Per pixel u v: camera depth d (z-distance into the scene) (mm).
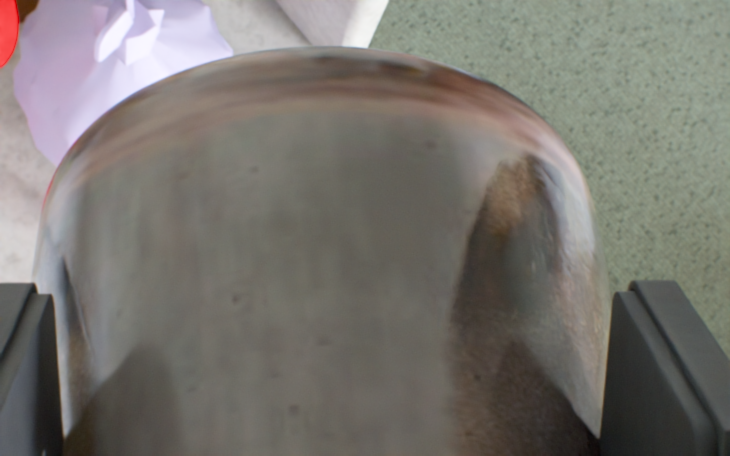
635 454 155
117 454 160
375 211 166
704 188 1558
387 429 154
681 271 1528
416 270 164
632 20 1596
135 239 171
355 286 161
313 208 166
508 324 166
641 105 1571
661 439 144
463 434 156
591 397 174
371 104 174
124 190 176
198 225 167
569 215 185
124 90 460
